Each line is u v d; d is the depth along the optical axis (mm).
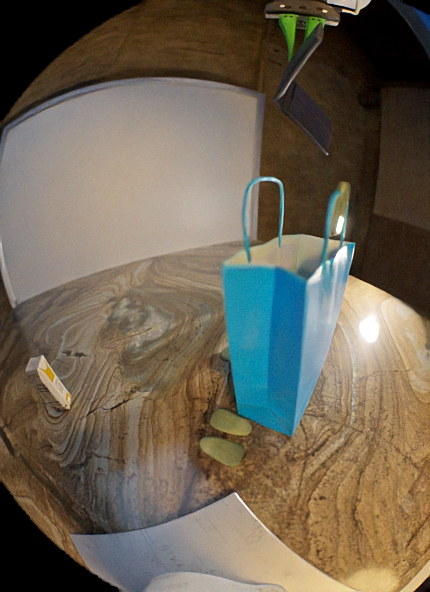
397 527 97
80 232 565
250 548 94
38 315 369
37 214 365
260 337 198
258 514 140
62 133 270
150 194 718
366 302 581
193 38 372
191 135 687
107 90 289
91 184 510
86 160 437
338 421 257
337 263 226
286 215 1458
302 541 107
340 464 197
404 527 93
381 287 2032
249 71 745
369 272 2101
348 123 1388
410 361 362
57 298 475
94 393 236
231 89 624
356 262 2318
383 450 206
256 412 248
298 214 1532
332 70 953
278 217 1418
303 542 105
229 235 1084
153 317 449
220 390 298
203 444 206
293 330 167
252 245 1049
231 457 196
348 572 54
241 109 742
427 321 502
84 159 428
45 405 165
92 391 238
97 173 505
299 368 176
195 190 846
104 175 533
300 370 175
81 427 174
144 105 463
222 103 669
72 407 195
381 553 68
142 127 526
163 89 461
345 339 427
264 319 190
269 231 1425
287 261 290
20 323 306
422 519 92
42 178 310
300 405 228
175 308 492
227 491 163
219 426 233
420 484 143
